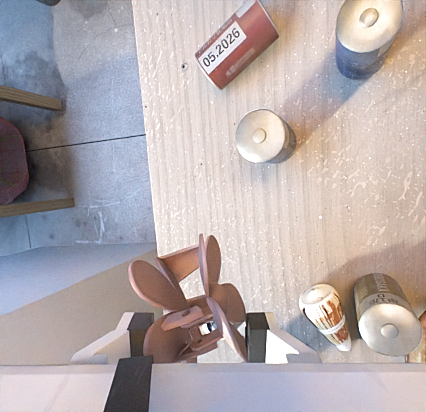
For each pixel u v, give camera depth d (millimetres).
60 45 1313
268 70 249
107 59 1236
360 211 238
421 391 96
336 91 233
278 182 258
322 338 263
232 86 261
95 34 1240
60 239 1477
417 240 227
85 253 1201
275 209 262
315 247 255
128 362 105
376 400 92
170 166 295
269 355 141
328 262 252
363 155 232
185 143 285
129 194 1290
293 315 270
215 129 272
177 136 287
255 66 252
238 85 259
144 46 287
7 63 1441
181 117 283
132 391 89
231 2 252
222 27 227
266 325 143
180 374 101
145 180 1251
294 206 256
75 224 1428
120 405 83
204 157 280
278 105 250
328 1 226
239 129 204
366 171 233
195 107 277
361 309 199
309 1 231
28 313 672
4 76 1465
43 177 1461
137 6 284
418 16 208
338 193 242
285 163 254
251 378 99
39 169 1463
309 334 267
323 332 241
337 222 245
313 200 250
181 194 295
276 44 244
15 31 1395
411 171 222
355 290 239
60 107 1351
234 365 106
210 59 230
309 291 249
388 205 230
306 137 245
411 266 230
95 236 1393
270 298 276
